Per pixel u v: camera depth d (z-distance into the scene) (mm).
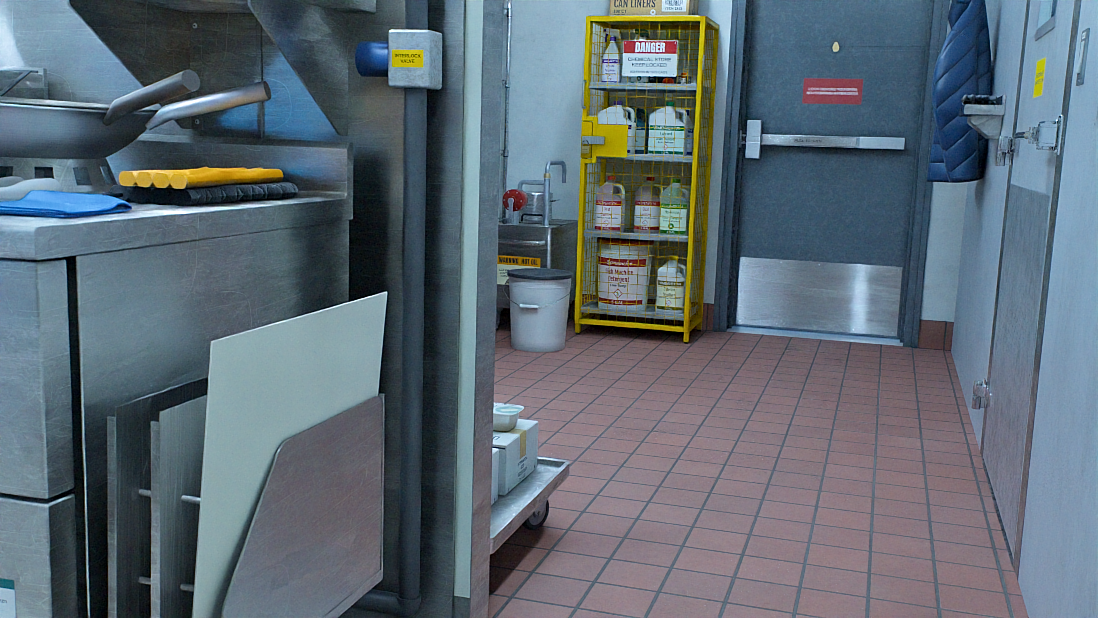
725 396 4474
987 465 3499
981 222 4479
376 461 1788
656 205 5763
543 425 3931
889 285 5838
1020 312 2995
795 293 5989
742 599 2497
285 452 1507
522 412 4105
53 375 1330
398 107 2048
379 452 1797
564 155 6105
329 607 1671
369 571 1797
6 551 1366
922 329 5677
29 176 1807
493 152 2087
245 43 2123
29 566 1359
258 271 1736
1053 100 2736
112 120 1784
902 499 3246
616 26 5872
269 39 2107
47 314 1313
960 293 5310
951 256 5585
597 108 5801
